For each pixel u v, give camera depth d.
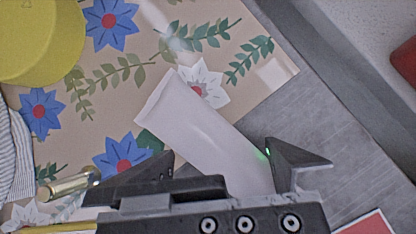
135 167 0.156
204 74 0.231
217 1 0.233
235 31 0.229
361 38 0.215
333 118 0.214
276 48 0.223
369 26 0.214
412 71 0.192
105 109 0.244
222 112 0.227
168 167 0.195
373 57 0.213
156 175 0.166
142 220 0.104
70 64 0.245
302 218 0.093
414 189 0.203
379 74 0.214
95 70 0.248
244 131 0.225
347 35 0.218
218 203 0.104
